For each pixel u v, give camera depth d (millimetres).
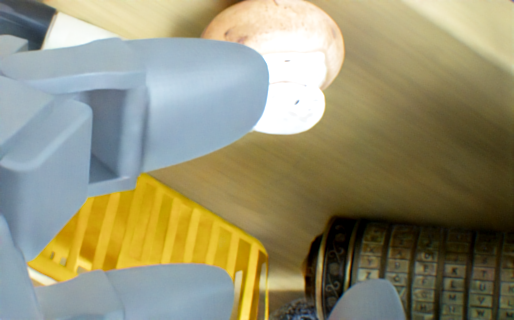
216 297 224
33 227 163
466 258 402
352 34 347
